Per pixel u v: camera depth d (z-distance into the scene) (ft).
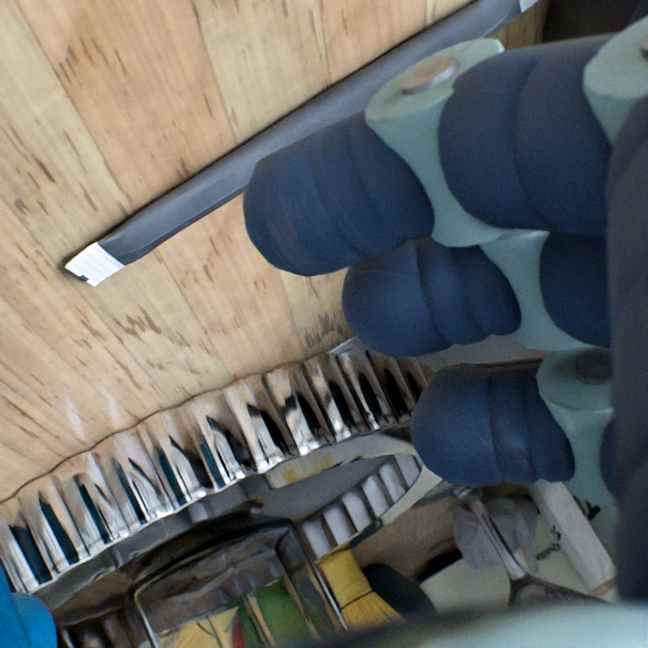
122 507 0.823
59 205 0.520
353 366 0.940
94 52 0.432
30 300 0.588
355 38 0.523
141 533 0.826
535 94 0.176
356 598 1.731
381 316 0.263
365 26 0.518
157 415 0.842
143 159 0.523
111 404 0.786
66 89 0.444
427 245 0.259
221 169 0.547
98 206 0.540
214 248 0.649
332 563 1.767
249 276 0.711
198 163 0.553
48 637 0.606
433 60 0.221
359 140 0.219
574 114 0.166
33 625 0.599
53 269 0.571
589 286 0.222
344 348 0.942
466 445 0.270
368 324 0.266
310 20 0.490
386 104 0.218
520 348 1.296
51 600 0.877
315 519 1.543
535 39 0.617
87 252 0.555
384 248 0.234
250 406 0.863
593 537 2.368
